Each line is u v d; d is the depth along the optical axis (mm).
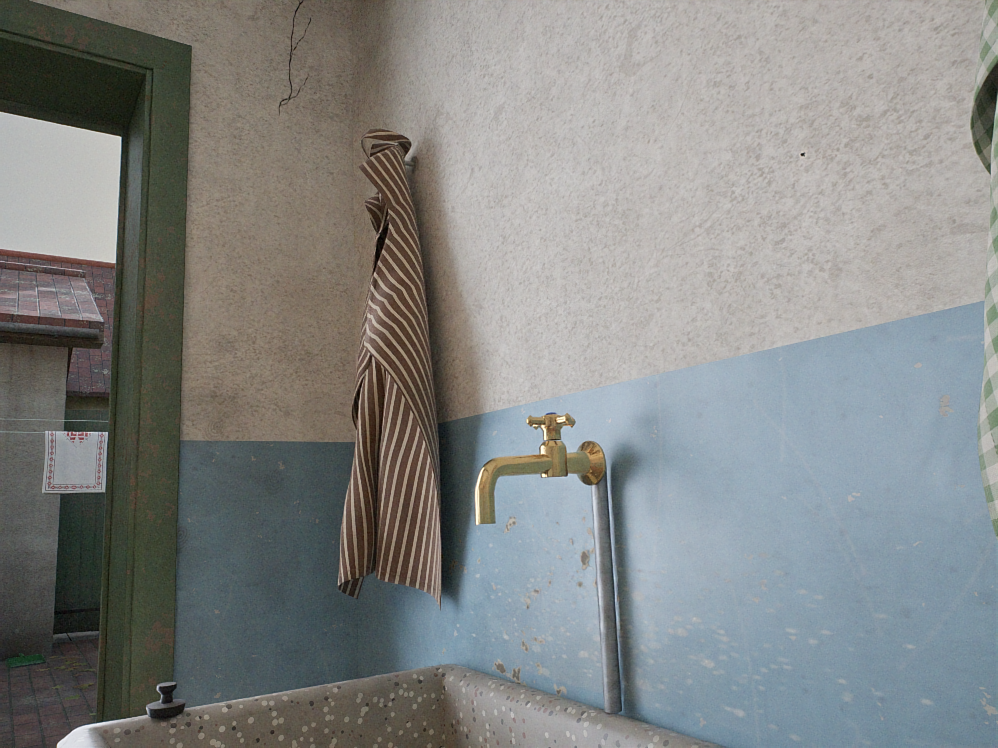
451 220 1315
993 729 564
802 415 715
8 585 6146
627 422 915
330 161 1689
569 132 1045
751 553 754
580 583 969
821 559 690
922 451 619
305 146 1662
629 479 907
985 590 574
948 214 613
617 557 916
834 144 703
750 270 775
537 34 1125
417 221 1427
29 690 4973
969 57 606
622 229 942
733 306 791
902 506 631
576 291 1012
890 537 638
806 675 696
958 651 587
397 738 1096
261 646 1442
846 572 669
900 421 636
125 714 1299
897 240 647
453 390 1275
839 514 678
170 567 1363
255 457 1493
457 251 1291
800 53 739
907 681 619
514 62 1174
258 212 1578
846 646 665
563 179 1051
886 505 642
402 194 1354
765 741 728
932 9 633
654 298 889
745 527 762
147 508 1358
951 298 607
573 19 1052
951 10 620
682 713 817
